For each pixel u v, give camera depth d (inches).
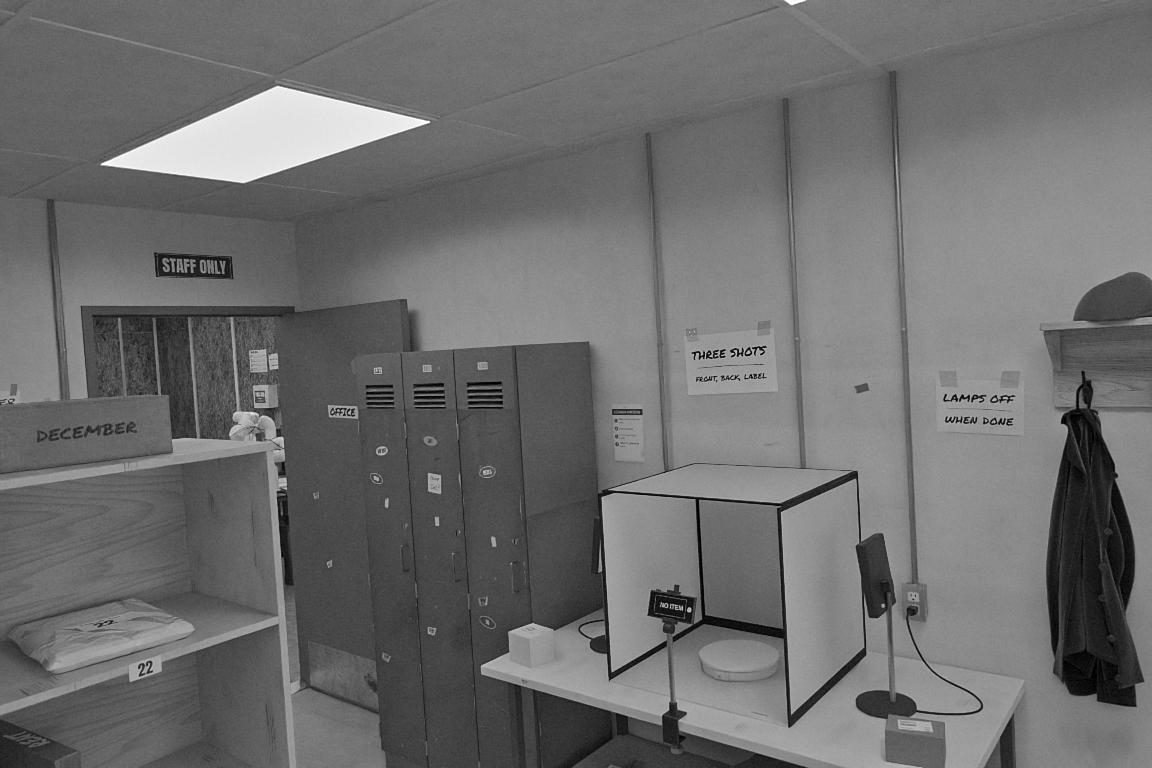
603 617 125.17
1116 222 87.20
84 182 131.90
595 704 96.85
